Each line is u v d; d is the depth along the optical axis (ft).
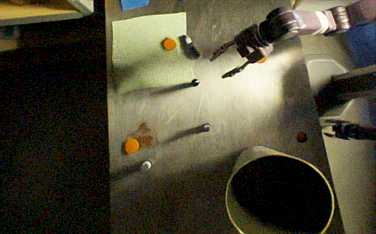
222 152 2.888
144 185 2.692
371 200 5.705
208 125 2.693
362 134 3.707
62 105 5.426
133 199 2.642
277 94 3.162
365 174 5.849
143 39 3.133
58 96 5.465
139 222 2.592
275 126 3.048
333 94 5.416
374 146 6.063
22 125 5.223
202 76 3.103
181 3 3.336
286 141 3.015
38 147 5.149
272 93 3.157
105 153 5.277
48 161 5.103
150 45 3.124
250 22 3.388
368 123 6.205
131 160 2.742
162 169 2.758
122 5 3.177
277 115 3.088
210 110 3.002
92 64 5.747
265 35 2.119
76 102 5.479
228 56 3.217
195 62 3.141
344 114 5.400
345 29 2.659
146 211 2.627
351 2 5.179
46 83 5.507
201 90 3.054
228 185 1.936
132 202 2.633
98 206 4.999
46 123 5.289
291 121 3.089
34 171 5.026
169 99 2.976
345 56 6.635
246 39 2.223
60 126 5.308
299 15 2.173
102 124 5.425
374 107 6.342
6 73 5.429
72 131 5.311
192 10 3.329
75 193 5.010
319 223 2.006
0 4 3.090
